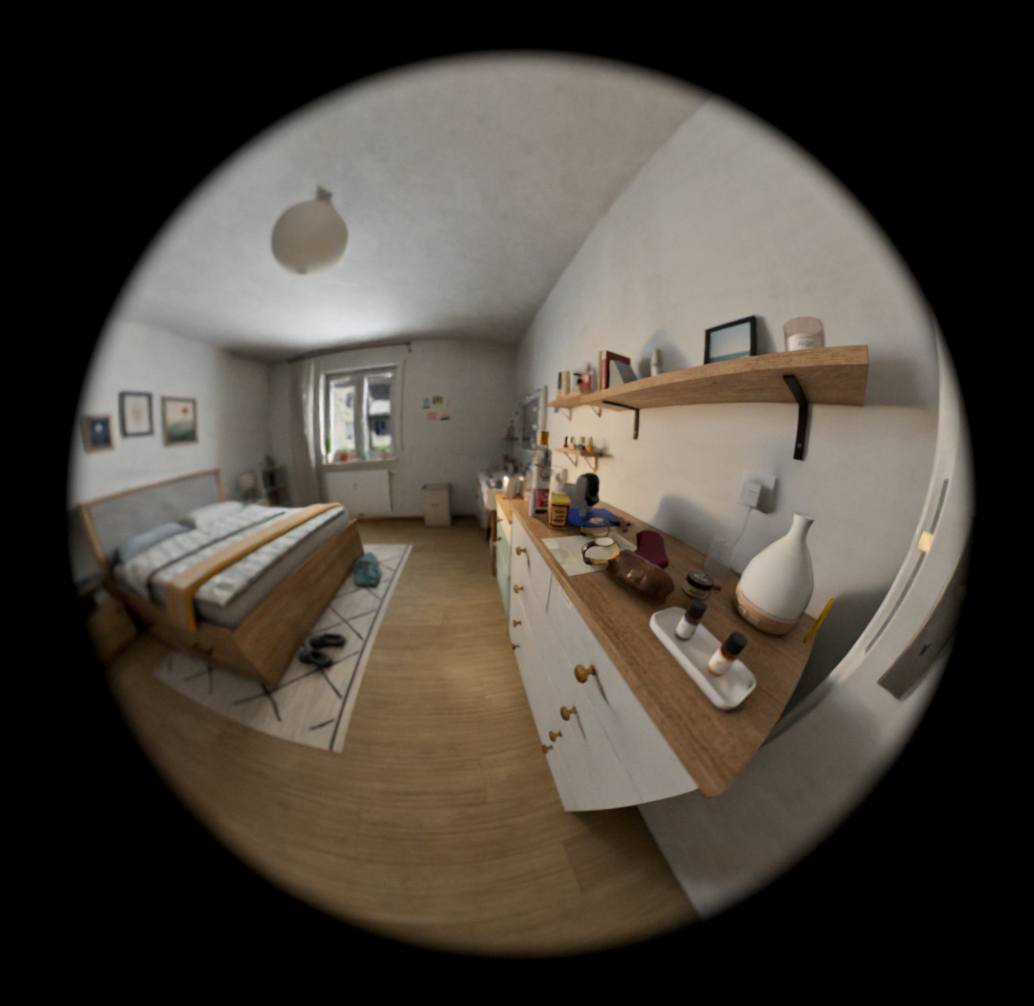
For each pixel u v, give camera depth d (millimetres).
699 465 486
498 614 1328
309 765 247
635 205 343
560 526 605
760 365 176
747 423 329
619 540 544
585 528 624
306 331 1259
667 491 612
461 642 1072
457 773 415
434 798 309
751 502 321
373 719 539
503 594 1254
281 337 1150
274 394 1722
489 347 2429
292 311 889
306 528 1053
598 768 210
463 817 263
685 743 95
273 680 458
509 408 2756
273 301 664
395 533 2391
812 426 184
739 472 368
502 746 541
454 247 801
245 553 606
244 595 471
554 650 449
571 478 1303
